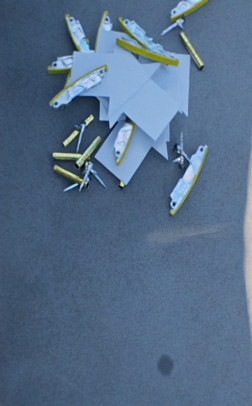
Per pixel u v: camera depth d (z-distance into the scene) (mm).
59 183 1068
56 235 1042
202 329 992
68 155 1071
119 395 967
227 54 1130
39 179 1071
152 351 984
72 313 1005
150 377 973
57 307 1008
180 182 1052
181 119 1096
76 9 1165
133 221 1046
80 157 1052
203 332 991
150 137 1074
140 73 1089
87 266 1026
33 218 1052
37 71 1131
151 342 988
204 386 967
